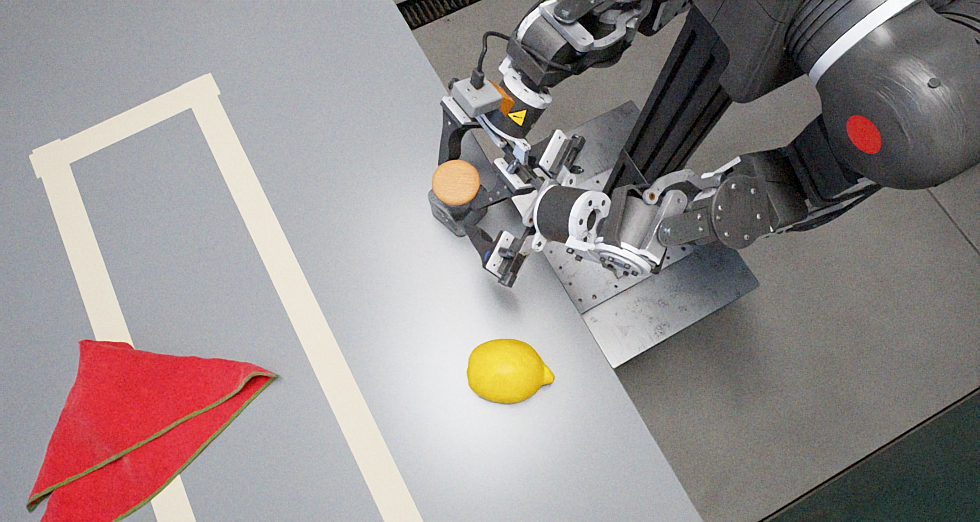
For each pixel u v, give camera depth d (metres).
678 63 0.578
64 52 0.829
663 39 1.758
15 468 0.671
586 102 1.698
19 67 0.822
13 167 0.778
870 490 1.240
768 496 1.396
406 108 0.802
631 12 0.569
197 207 0.762
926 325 1.512
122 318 0.720
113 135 0.791
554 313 0.721
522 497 0.661
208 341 0.712
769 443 1.431
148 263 0.740
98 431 0.660
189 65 0.822
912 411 1.451
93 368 0.673
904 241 1.576
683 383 1.472
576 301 1.039
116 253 0.744
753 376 1.476
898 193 1.616
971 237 1.579
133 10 0.848
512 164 0.603
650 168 0.725
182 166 0.778
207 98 0.807
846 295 1.535
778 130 1.671
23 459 0.674
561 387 0.696
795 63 0.445
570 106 1.695
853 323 1.514
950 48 0.331
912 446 1.343
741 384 1.471
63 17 0.845
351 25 0.840
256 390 0.693
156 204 0.763
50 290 0.731
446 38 1.761
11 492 0.664
